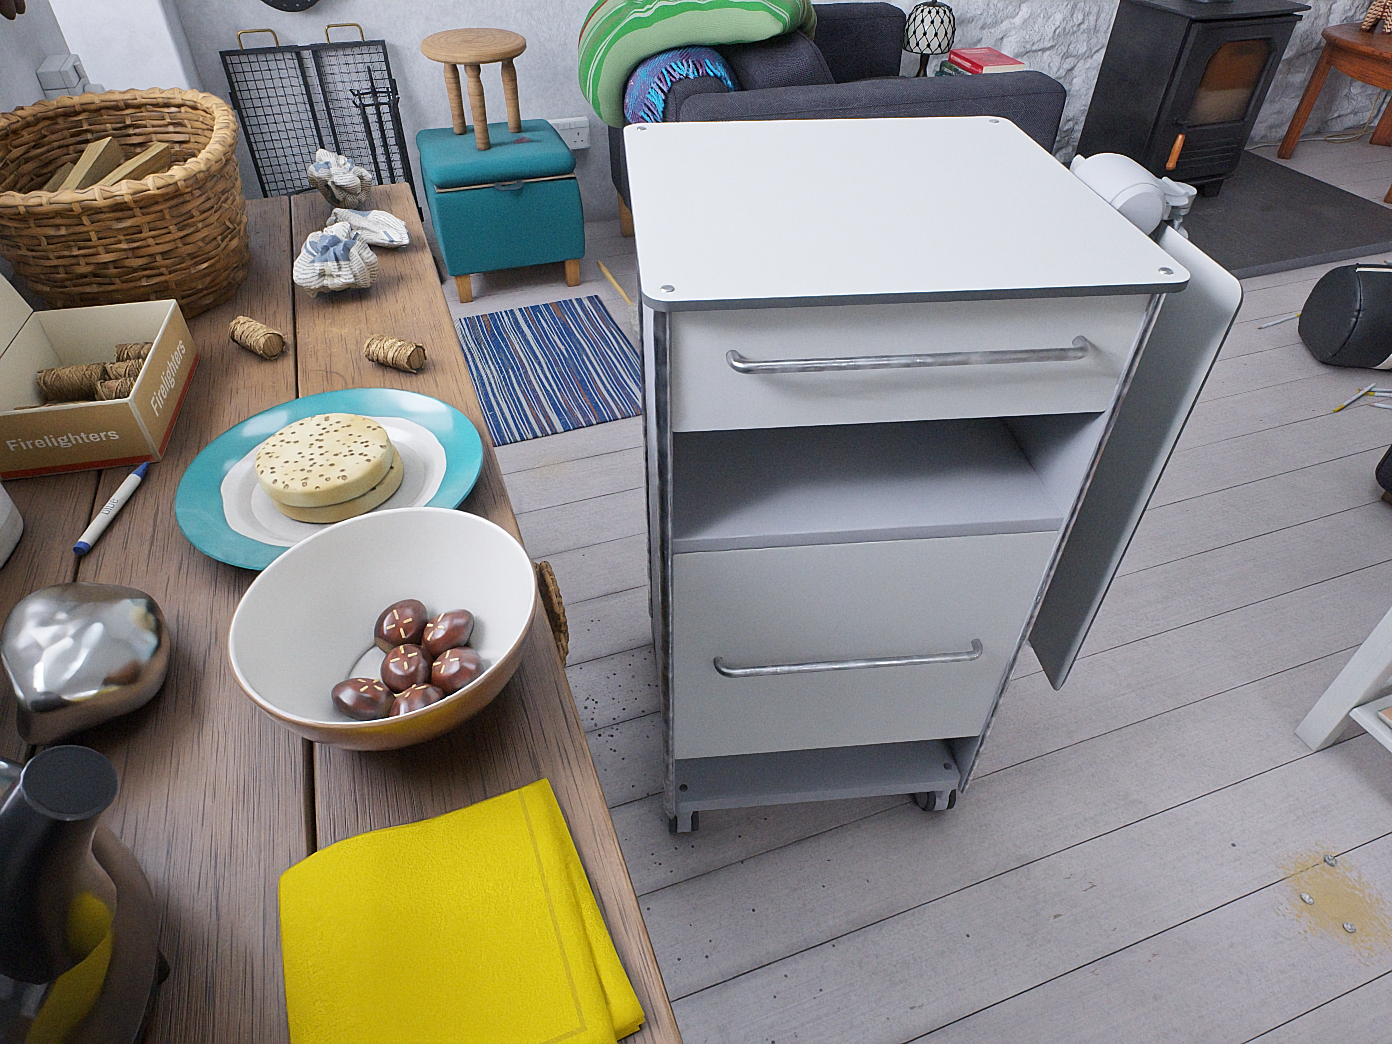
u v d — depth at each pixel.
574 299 2.518
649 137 0.954
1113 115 2.922
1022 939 1.162
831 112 1.859
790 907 1.192
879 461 0.960
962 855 1.251
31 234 0.691
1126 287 0.696
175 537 0.570
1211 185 3.038
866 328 0.723
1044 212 0.804
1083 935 1.167
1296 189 3.139
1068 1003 1.103
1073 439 0.866
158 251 0.730
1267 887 1.220
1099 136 2.997
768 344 0.724
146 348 0.700
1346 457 1.985
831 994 1.108
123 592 0.475
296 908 0.372
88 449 0.610
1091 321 0.739
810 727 1.095
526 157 2.308
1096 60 3.148
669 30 1.925
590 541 1.747
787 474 0.941
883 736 1.124
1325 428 2.071
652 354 0.903
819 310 0.707
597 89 2.044
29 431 0.592
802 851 1.253
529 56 2.572
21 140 0.830
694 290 0.679
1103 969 1.134
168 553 0.558
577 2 2.528
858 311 0.711
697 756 1.113
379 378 0.719
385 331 0.778
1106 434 0.814
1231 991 1.115
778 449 0.975
